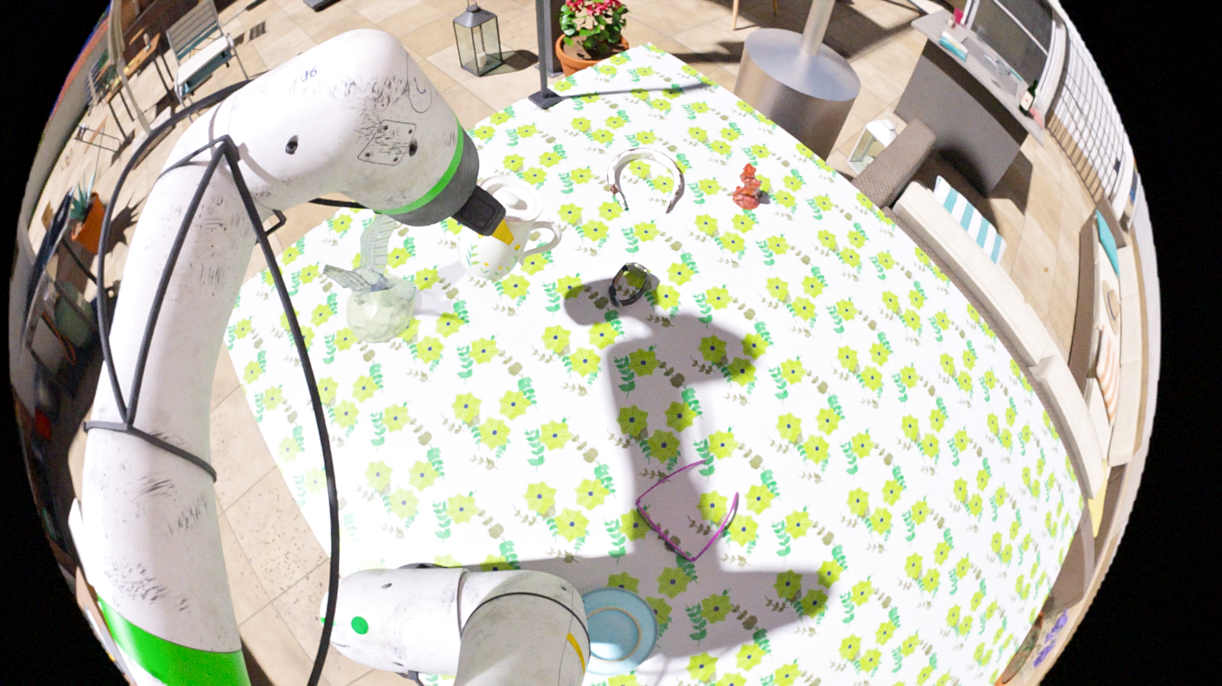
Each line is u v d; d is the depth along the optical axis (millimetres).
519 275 910
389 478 749
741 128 1093
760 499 739
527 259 925
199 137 240
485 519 727
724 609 663
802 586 672
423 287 899
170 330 201
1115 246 1551
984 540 668
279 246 1958
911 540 690
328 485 254
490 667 281
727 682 607
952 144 2187
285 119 236
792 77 1256
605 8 1853
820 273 920
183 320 211
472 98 2343
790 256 936
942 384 817
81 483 1343
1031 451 738
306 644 1262
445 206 394
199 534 174
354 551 693
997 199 2195
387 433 781
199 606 147
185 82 1958
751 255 934
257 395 801
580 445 779
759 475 756
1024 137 1647
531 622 366
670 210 977
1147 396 1142
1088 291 1693
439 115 313
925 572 659
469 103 2325
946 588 638
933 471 743
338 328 863
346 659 1256
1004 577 619
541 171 1020
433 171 336
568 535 718
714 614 661
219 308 244
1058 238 2123
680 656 632
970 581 634
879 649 604
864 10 3136
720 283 906
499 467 763
